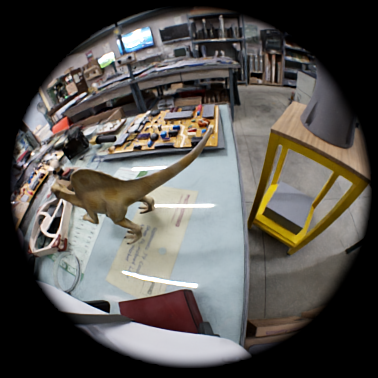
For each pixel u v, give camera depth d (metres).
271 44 2.300
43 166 0.475
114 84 1.604
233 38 2.147
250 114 2.005
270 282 0.738
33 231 0.236
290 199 0.801
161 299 0.121
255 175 1.280
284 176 1.217
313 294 0.596
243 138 1.643
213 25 2.254
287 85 3.005
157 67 1.714
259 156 1.421
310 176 1.160
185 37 2.498
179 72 1.446
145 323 0.104
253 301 0.689
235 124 1.862
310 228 0.881
